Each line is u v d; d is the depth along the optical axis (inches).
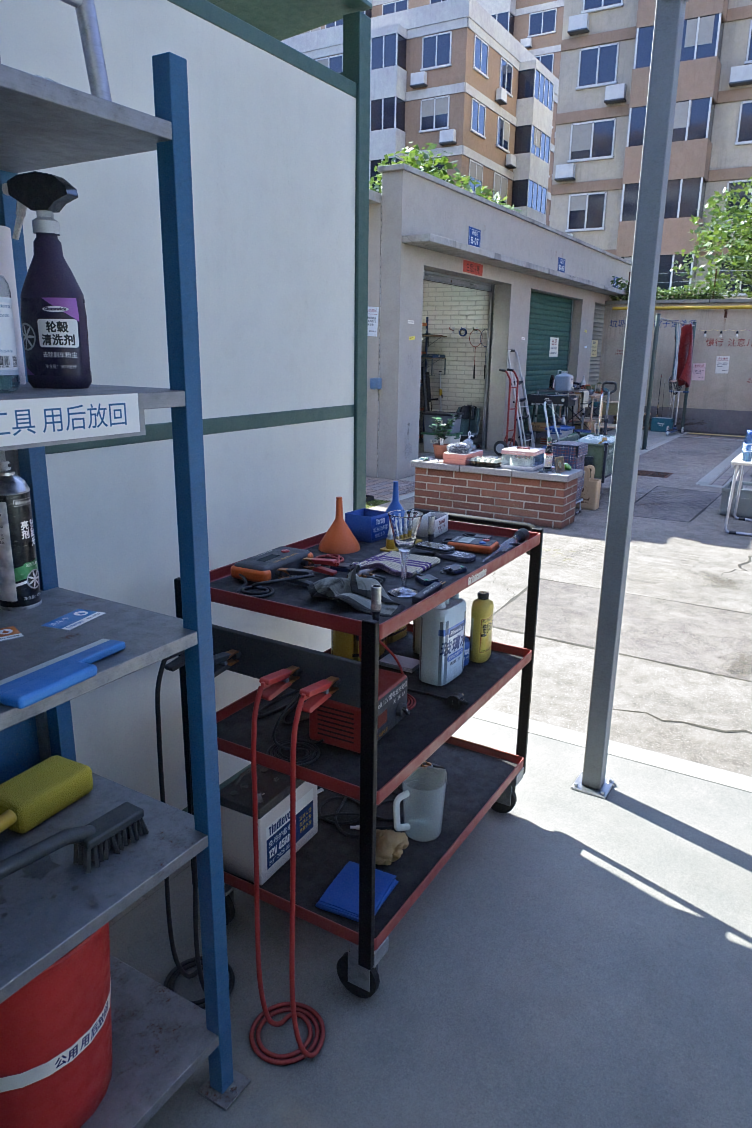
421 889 67.56
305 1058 58.72
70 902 43.54
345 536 76.05
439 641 76.17
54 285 40.93
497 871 80.31
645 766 101.19
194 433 43.25
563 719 113.84
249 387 78.54
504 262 356.82
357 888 66.79
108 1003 49.15
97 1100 48.77
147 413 67.48
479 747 91.57
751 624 155.07
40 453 51.27
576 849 84.05
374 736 55.41
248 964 67.64
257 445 81.01
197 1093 55.79
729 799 93.91
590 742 94.02
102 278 61.38
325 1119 54.05
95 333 61.60
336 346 90.70
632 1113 54.78
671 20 72.92
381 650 84.77
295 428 86.24
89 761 67.71
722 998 64.74
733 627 153.21
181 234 40.24
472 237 348.73
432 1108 54.96
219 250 72.00
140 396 39.53
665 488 310.47
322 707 64.54
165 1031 54.48
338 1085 56.59
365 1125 53.67
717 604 167.33
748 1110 55.08
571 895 76.90
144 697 72.33
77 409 36.35
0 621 47.10
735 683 127.18
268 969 67.13
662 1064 58.62
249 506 81.38
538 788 95.73
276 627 88.79
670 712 116.55
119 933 70.96
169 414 69.72
